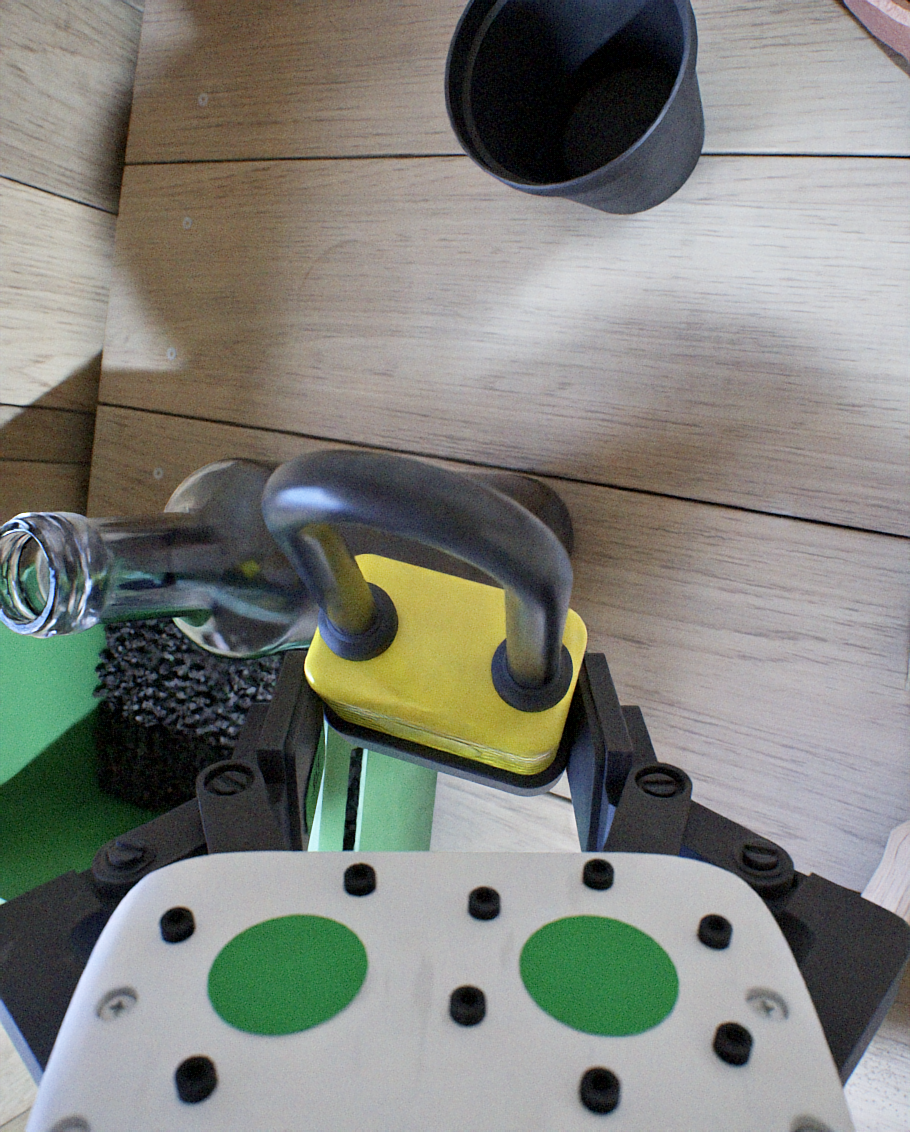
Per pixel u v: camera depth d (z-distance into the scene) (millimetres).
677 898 129
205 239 534
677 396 406
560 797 445
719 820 163
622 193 367
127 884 148
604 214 418
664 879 133
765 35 380
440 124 456
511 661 164
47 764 546
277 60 504
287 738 174
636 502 418
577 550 432
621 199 376
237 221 522
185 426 548
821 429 378
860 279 368
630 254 413
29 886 463
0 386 543
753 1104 98
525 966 114
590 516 429
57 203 552
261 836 150
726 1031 104
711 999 111
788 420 384
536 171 389
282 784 172
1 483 557
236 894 128
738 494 396
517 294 441
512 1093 97
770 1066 103
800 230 378
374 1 472
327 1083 98
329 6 486
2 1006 128
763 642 393
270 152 509
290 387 509
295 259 503
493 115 375
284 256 507
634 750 183
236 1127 93
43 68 523
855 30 363
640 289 412
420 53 460
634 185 362
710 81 392
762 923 125
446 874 133
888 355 364
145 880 132
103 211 584
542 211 433
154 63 549
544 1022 106
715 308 396
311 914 124
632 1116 95
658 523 413
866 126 363
